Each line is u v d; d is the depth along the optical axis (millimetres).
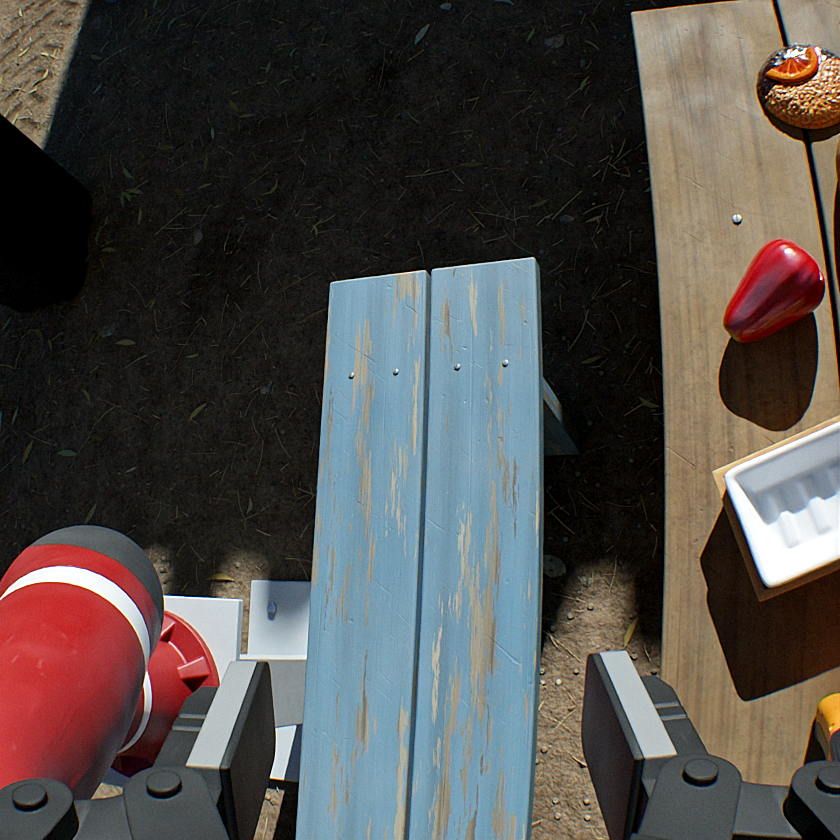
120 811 108
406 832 881
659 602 1244
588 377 1405
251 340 1718
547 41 1640
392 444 1026
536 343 989
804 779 95
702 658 541
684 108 670
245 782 124
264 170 1846
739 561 551
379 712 929
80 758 342
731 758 509
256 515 1592
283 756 1406
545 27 1654
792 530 518
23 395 1956
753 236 614
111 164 2071
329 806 915
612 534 1310
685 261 633
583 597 1298
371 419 1048
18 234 1752
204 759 116
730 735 515
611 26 1589
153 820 100
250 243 1796
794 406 565
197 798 105
